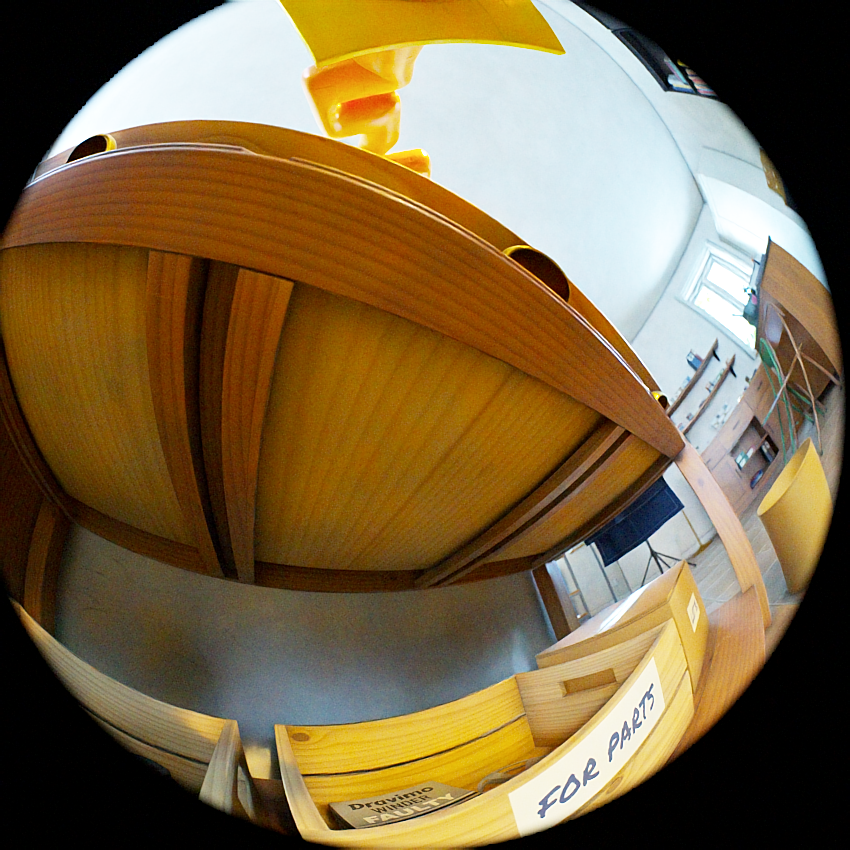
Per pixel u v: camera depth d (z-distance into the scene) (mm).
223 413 155
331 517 307
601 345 177
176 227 80
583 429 292
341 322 162
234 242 96
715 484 327
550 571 706
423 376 200
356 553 396
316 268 115
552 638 592
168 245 84
